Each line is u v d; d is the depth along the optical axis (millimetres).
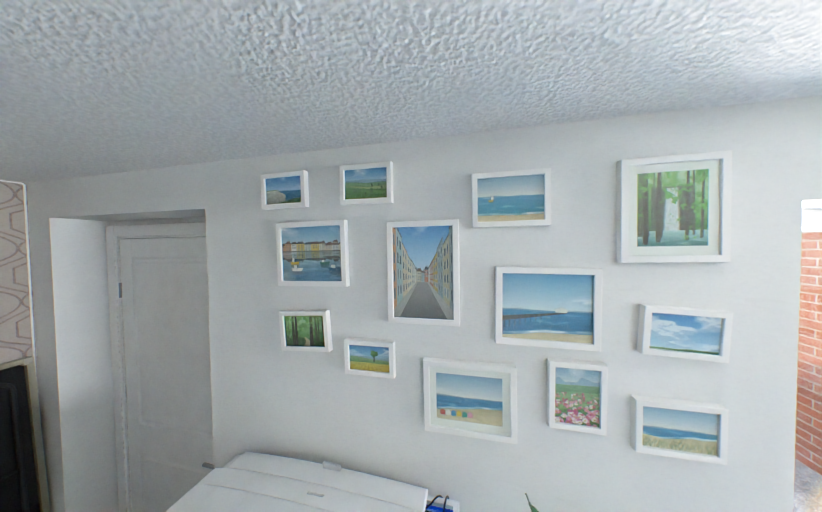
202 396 1260
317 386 875
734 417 612
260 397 932
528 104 582
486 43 403
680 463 640
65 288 1224
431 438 787
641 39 399
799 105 567
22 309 1193
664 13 354
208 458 1262
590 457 686
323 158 843
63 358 1216
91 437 1304
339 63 443
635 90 534
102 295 1347
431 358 774
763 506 604
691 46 415
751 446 606
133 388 1369
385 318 810
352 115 621
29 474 1177
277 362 910
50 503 1242
